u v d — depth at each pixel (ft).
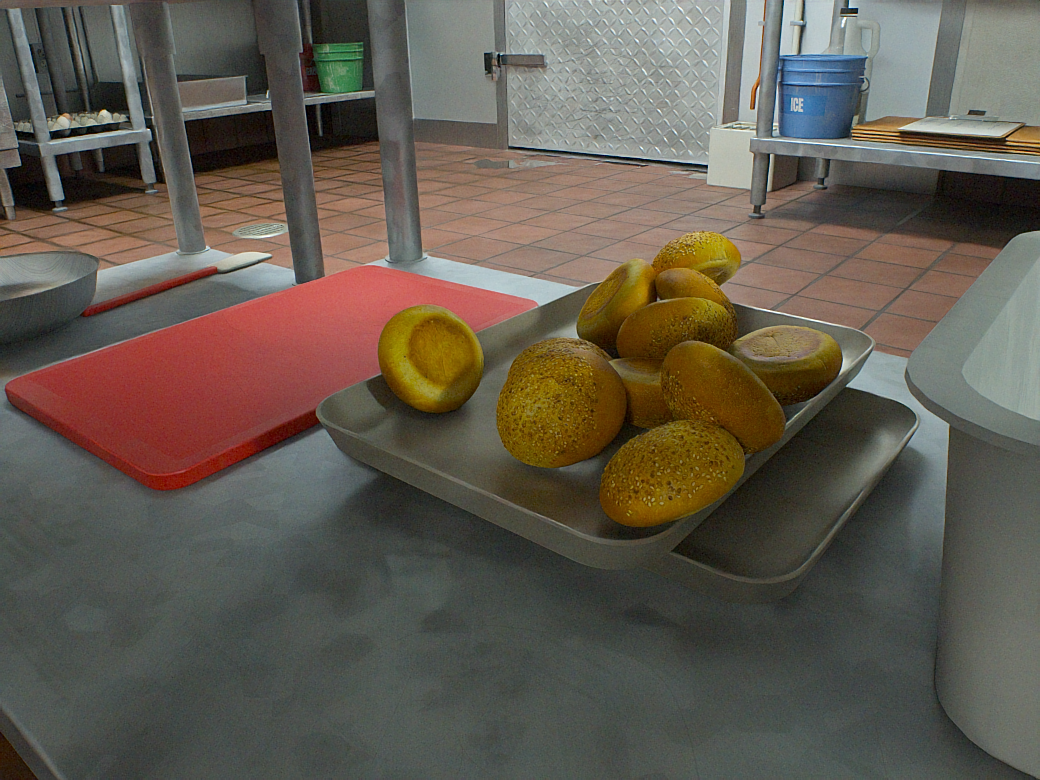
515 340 2.026
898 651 1.173
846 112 6.261
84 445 1.793
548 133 10.000
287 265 5.780
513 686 1.136
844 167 7.909
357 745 1.047
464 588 1.336
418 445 1.596
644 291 1.876
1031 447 0.734
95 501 1.606
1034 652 0.877
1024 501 0.811
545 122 9.972
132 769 1.015
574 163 9.417
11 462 1.759
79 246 6.503
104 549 1.456
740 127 7.990
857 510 1.510
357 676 1.160
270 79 3.195
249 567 1.400
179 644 1.226
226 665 1.184
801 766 0.997
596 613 1.271
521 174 8.843
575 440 1.428
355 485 1.641
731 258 1.973
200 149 11.120
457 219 6.945
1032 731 0.924
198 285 3.606
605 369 1.483
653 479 1.189
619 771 1.001
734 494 1.562
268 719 1.089
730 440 1.231
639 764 1.009
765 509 1.511
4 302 2.772
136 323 3.166
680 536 1.238
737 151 7.733
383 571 1.382
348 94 10.521
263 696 1.128
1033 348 1.370
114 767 1.018
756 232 6.302
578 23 9.209
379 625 1.258
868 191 7.656
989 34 6.755
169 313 3.265
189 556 1.432
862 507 1.519
